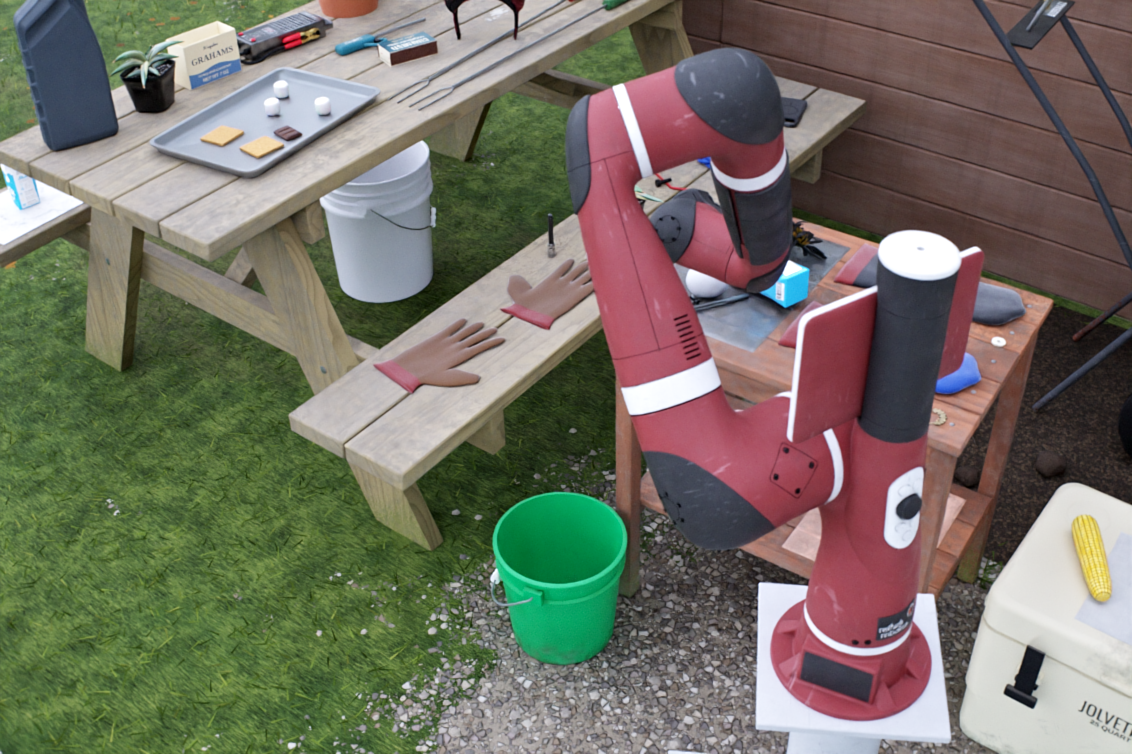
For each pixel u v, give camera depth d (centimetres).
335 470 278.1
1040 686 196.5
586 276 255.3
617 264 131.0
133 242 273.2
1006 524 258.0
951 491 232.2
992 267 333.9
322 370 247.6
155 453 284.5
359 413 223.2
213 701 226.9
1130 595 193.0
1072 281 320.6
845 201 353.2
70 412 297.7
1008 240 326.7
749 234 152.1
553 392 298.5
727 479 132.3
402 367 232.9
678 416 132.0
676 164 133.2
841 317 123.9
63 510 269.6
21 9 229.3
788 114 313.2
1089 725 193.5
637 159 130.7
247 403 298.5
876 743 163.5
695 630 238.1
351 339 248.5
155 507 269.7
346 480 275.3
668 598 244.9
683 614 241.4
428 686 229.0
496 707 224.8
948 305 123.1
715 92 127.8
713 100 127.9
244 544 260.0
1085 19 283.7
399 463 212.1
